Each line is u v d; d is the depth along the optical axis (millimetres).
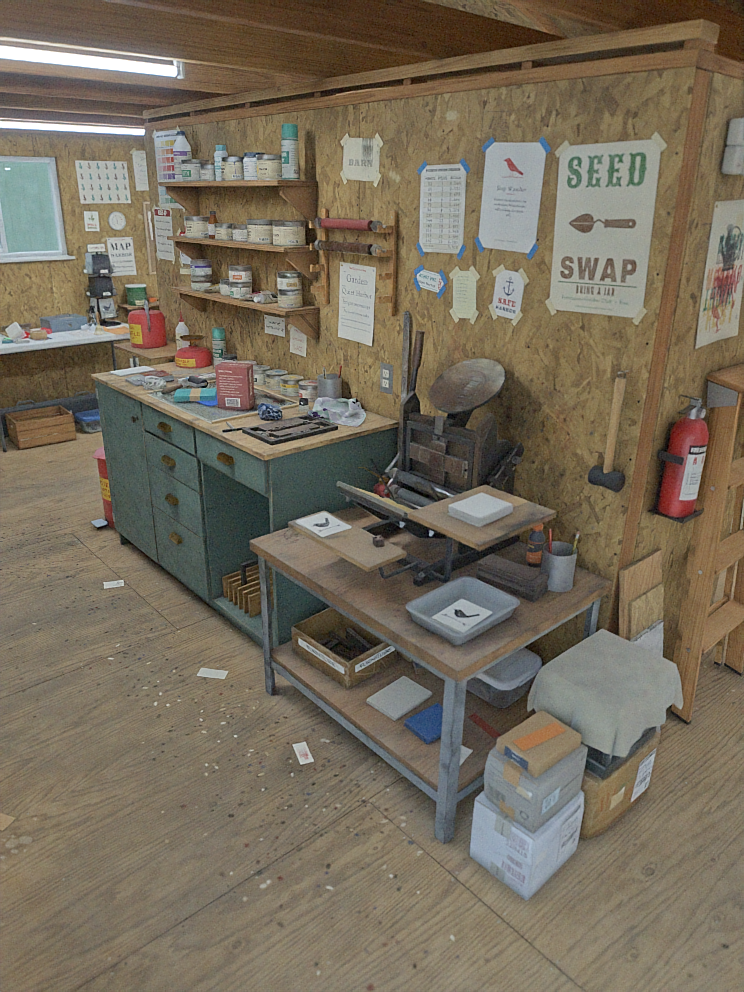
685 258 1898
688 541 2502
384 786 2233
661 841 2047
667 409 2090
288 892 1882
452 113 2216
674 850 2018
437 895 1881
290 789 2216
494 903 1860
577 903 1862
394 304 2609
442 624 1948
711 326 2115
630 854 2005
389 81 2402
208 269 3383
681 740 2438
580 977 1679
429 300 2485
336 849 2012
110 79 2689
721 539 2720
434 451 2293
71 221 5385
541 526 2223
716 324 2135
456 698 1836
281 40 2459
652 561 2292
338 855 1993
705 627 2405
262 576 2453
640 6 1794
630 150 1827
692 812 2146
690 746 2411
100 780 2233
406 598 2084
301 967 1694
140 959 1703
